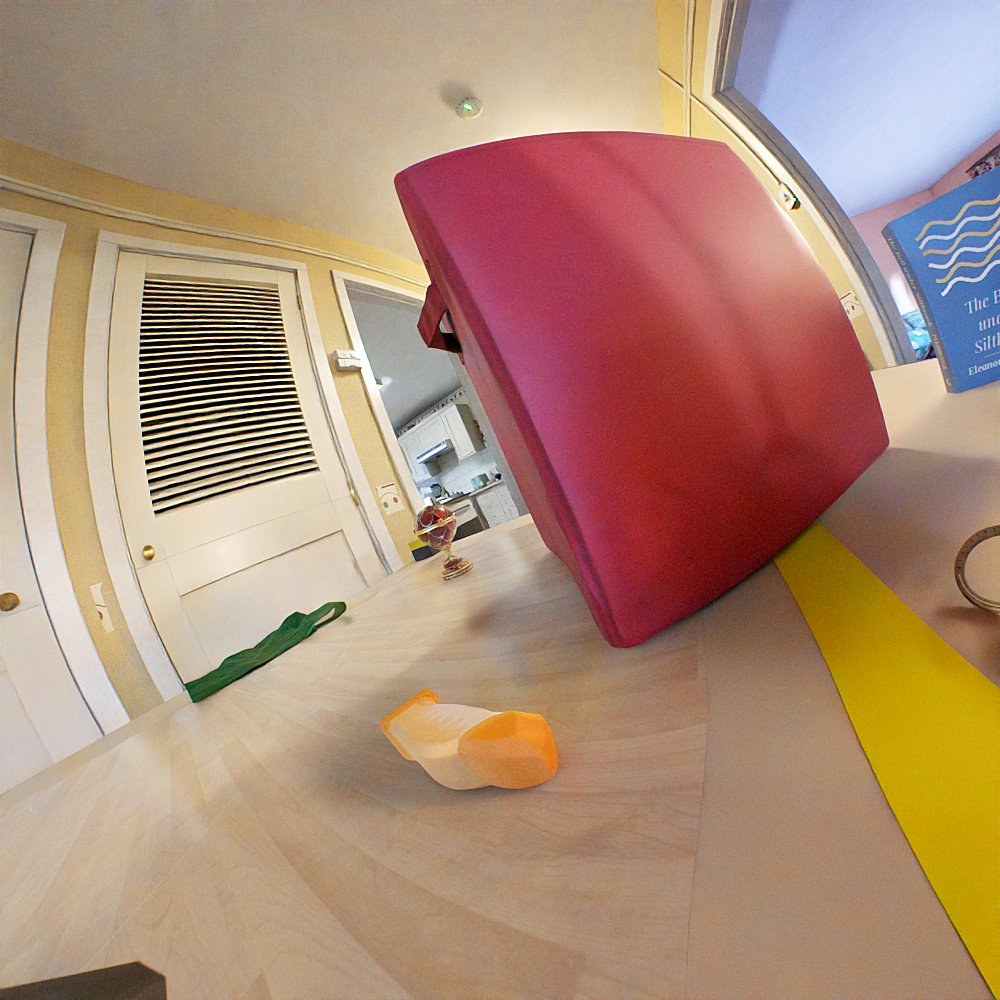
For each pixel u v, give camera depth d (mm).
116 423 379
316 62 343
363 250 1433
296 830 65
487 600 313
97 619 266
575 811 64
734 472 133
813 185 498
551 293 127
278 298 911
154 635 361
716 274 129
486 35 420
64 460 260
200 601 506
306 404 952
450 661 208
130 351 410
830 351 133
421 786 92
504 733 81
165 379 766
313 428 955
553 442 130
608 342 129
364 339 2533
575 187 125
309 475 902
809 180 498
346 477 1018
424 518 467
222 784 90
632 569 133
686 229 128
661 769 67
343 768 109
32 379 195
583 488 131
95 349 316
